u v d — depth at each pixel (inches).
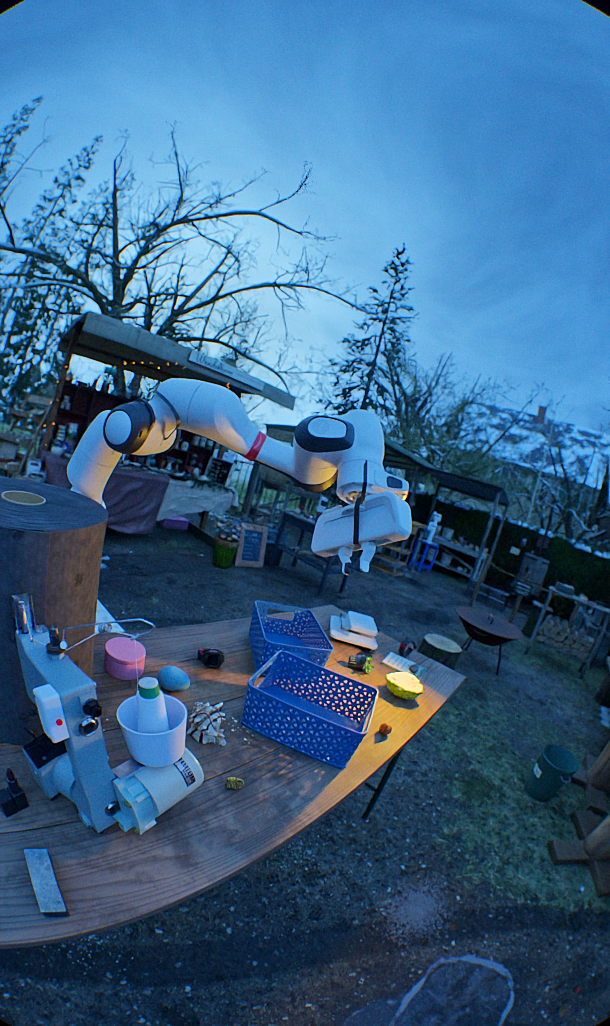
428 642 101.41
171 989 10.53
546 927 18.03
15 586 14.41
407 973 16.01
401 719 33.73
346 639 48.53
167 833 14.63
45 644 14.11
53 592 16.47
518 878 30.66
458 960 16.77
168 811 16.33
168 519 189.54
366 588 192.71
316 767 24.39
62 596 17.13
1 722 14.67
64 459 115.01
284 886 30.65
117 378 265.59
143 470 148.00
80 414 139.10
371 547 22.89
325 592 166.62
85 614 19.62
